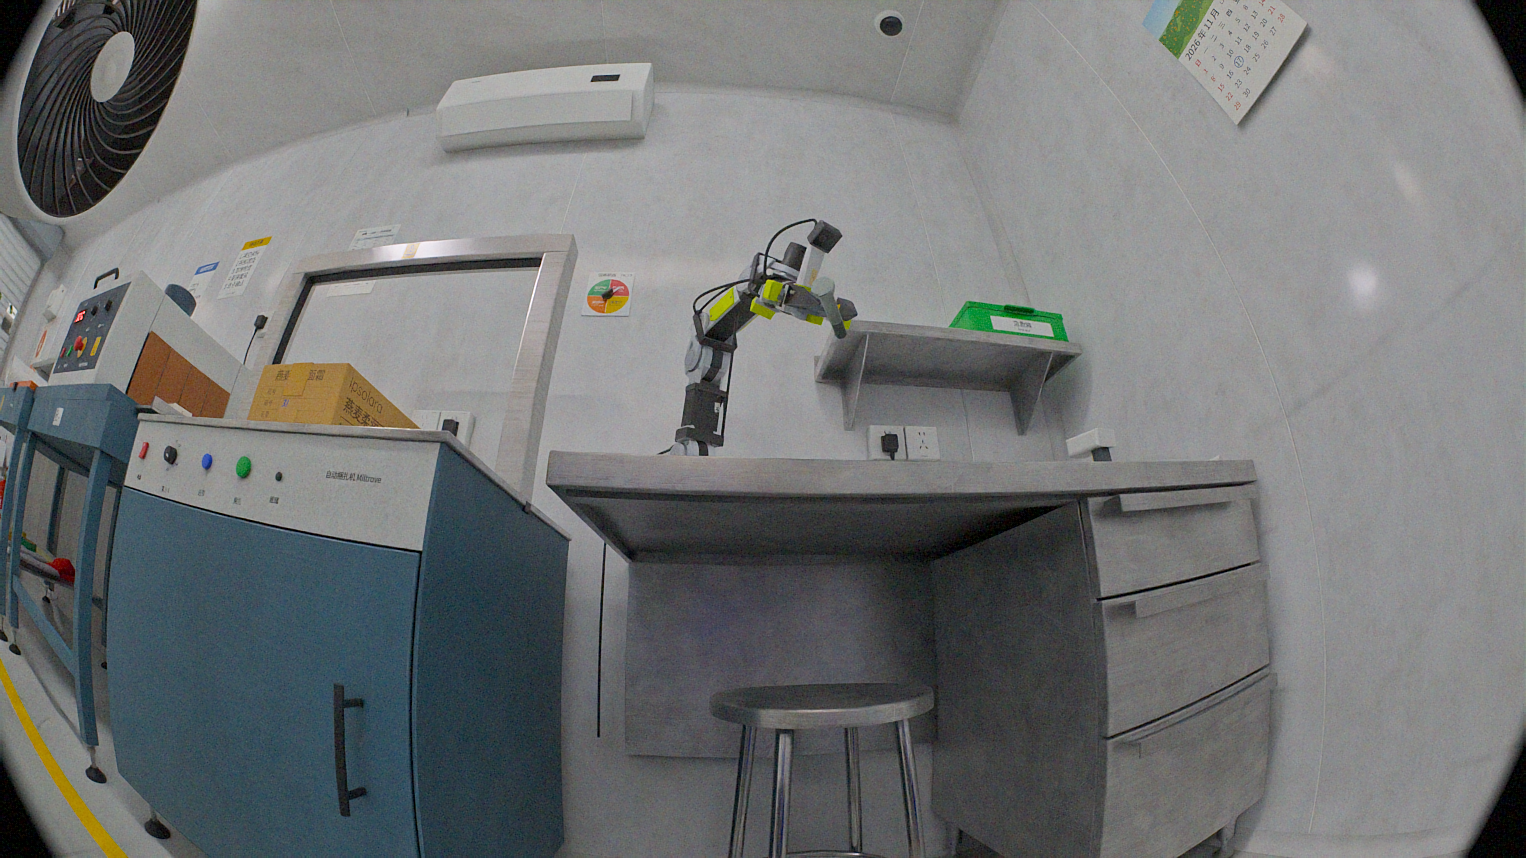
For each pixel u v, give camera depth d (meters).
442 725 0.419
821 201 1.569
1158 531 0.588
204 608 0.351
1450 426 0.216
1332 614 0.415
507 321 1.289
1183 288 0.827
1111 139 0.986
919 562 1.099
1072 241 1.217
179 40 0.142
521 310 1.306
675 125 1.677
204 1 0.652
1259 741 0.452
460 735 0.454
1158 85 0.772
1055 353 1.194
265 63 1.136
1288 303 0.553
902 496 0.566
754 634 1.008
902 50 1.598
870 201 1.595
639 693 0.936
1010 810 0.625
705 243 1.450
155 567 0.345
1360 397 0.406
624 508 0.719
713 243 1.453
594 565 1.069
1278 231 0.550
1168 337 0.885
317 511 0.434
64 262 1.159
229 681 0.326
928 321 1.416
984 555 0.865
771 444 1.222
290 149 1.586
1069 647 0.589
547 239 0.914
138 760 0.205
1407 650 0.235
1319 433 0.495
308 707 0.344
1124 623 0.532
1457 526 0.186
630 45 1.579
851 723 0.489
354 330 1.234
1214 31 0.540
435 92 1.613
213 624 0.347
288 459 0.451
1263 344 0.623
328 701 0.353
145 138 0.168
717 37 1.574
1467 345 0.173
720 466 0.549
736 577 1.053
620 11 1.436
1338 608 0.405
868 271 1.466
